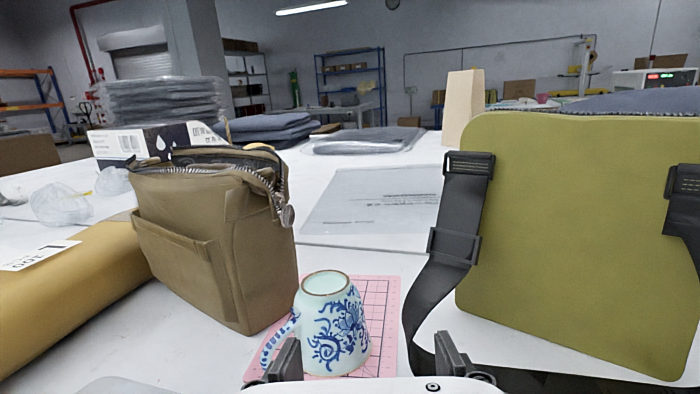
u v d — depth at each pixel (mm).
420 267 461
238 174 297
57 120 11845
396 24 7358
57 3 10153
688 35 5911
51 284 348
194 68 6153
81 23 10110
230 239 313
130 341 367
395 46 7511
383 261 485
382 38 7543
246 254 326
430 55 7343
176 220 336
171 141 1089
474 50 7042
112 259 406
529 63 6805
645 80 3759
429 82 7529
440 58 7299
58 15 10291
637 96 953
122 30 9719
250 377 304
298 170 1061
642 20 6041
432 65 7395
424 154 1132
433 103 7033
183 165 464
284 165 322
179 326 385
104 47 9707
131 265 428
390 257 494
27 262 368
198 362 330
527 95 6429
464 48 7071
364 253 512
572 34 6429
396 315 367
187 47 6056
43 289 342
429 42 7265
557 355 303
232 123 1452
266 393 121
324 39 7962
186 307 418
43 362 348
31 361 351
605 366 288
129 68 10057
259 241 335
